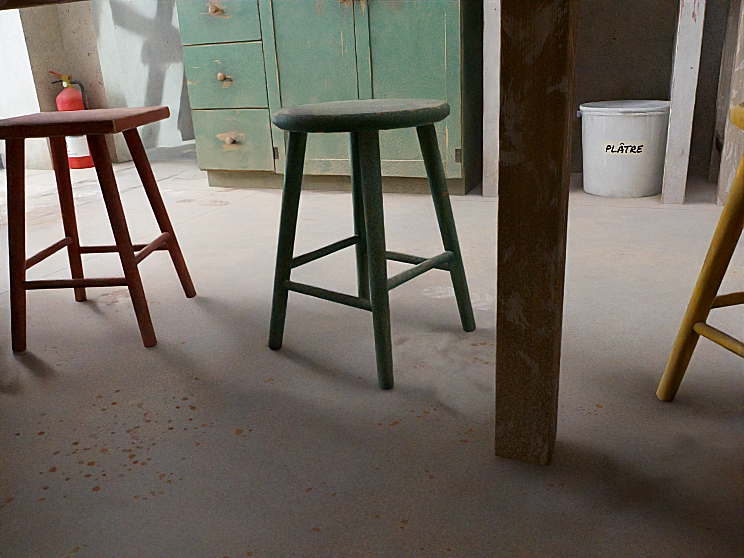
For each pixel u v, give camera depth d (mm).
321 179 2647
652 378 1057
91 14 3458
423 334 1268
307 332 1306
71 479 878
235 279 1644
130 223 2288
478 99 2482
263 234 2050
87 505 824
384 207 2318
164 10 4316
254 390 1089
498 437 867
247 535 758
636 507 768
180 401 1066
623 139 2189
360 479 847
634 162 2210
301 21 2396
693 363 1098
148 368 1188
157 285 1631
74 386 1136
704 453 860
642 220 1976
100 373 1179
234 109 2630
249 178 2783
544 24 677
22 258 1252
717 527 729
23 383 1156
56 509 819
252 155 2667
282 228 1155
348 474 858
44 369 1206
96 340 1322
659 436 903
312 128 992
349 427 966
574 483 816
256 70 2530
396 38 2279
